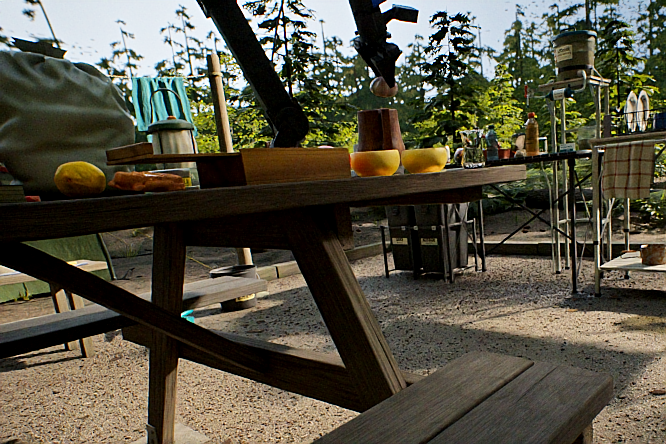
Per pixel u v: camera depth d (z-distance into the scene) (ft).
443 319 8.750
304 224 2.922
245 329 9.208
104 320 4.486
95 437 5.464
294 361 3.499
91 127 2.809
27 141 2.679
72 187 2.260
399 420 2.159
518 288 10.546
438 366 6.637
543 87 10.459
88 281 2.778
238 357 3.516
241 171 2.413
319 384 3.381
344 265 2.908
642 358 6.368
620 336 7.213
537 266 12.689
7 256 2.526
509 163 10.000
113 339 9.225
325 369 3.308
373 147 4.433
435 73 22.434
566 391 2.301
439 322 8.573
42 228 1.697
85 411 6.169
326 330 8.704
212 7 2.853
